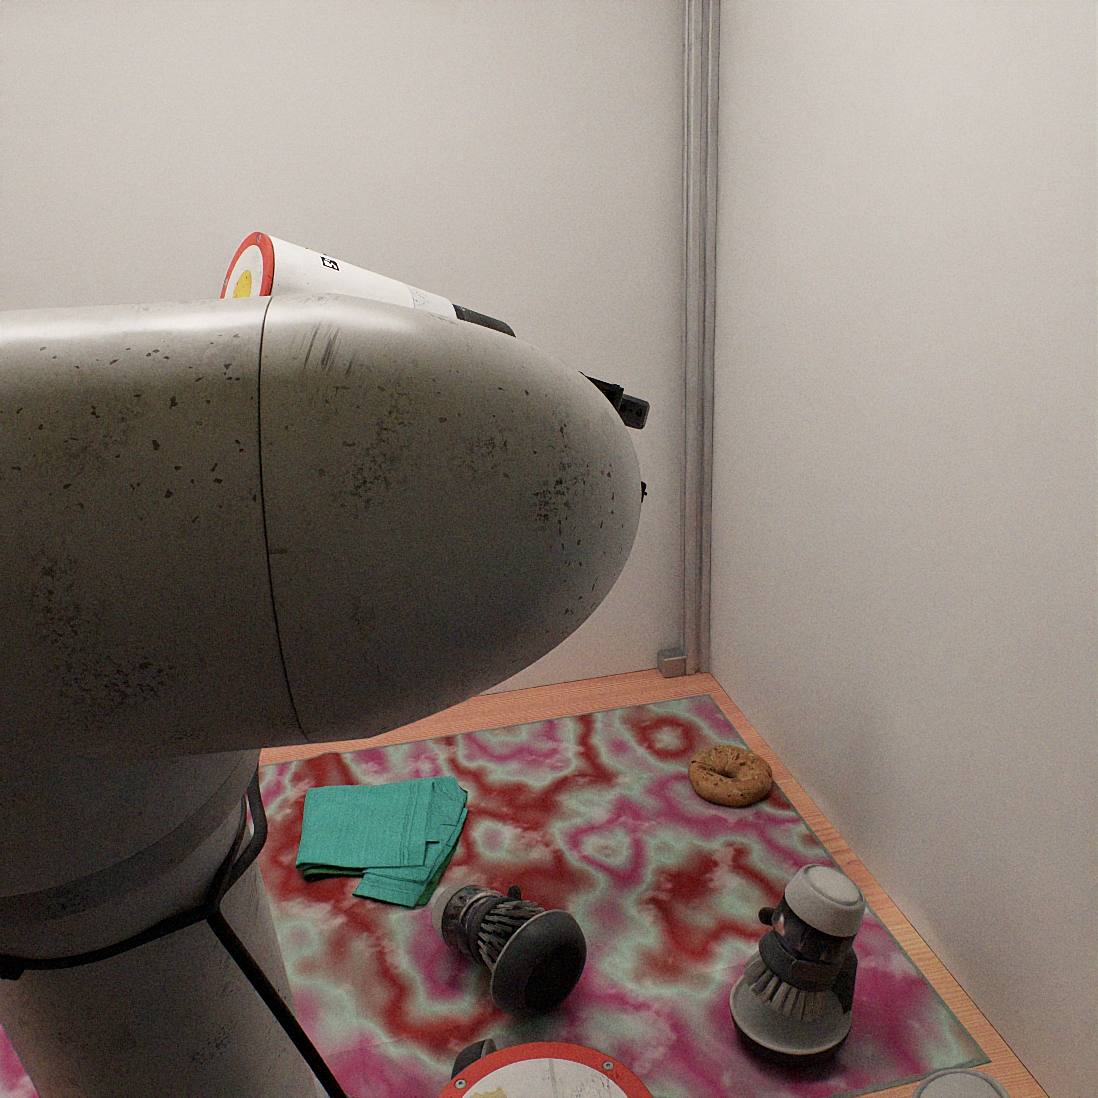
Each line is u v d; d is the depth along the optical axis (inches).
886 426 35.20
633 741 49.09
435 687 10.36
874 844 39.64
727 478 49.14
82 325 9.91
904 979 35.39
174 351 9.59
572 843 42.52
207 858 12.85
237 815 13.61
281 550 9.15
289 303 10.30
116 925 12.15
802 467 41.55
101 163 41.36
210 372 9.44
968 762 33.00
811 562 41.82
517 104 44.16
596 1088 21.37
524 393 10.47
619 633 54.09
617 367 49.15
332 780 46.85
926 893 36.43
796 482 42.23
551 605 10.68
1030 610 29.18
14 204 41.15
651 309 48.57
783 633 45.23
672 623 54.62
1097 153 24.77
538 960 32.94
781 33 38.84
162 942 12.69
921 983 35.21
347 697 9.88
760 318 43.57
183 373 9.43
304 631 9.37
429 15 42.24
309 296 10.55
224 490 9.09
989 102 28.22
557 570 10.52
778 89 39.60
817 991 31.62
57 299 42.66
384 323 10.22
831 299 37.70
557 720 51.01
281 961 15.84
